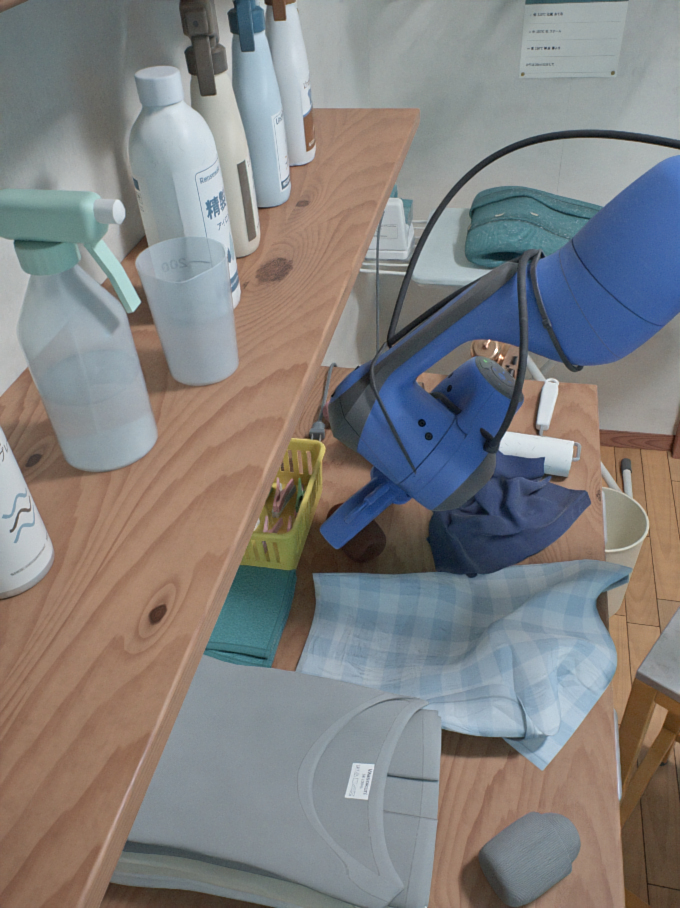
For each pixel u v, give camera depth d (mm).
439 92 1858
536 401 1289
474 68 1810
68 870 340
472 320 714
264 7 1120
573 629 923
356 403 783
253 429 564
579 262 654
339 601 977
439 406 812
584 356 682
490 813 786
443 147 1938
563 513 1071
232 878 700
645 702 1009
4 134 598
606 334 660
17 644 432
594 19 1699
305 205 858
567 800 792
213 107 694
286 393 595
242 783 747
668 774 1625
